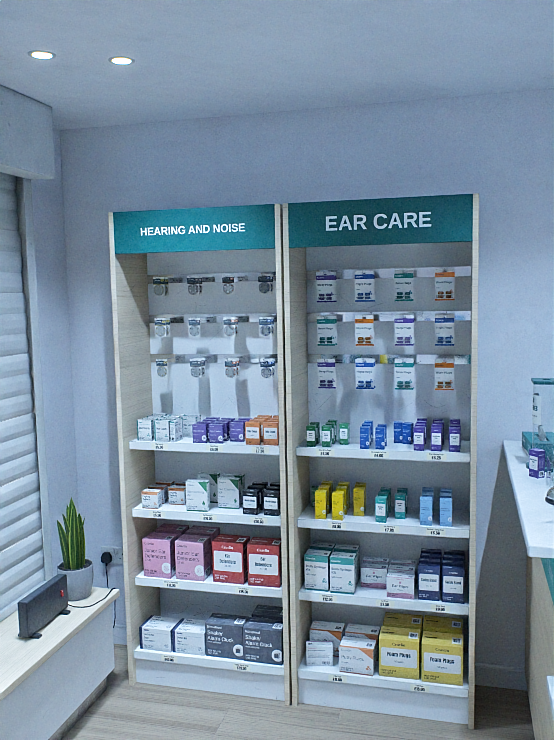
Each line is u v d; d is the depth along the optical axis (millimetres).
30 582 3012
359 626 3111
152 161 3235
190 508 3083
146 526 3272
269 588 3018
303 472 3053
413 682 2861
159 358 3288
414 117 2933
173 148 3204
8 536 2878
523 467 2521
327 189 3053
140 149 3244
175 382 3287
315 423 2971
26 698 2487
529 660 2827
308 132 3047
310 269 3074
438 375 2881
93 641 2935
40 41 2170
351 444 2954
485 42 2257
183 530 3268
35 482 3056
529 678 2821
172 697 3056
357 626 3111
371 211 2677
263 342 3162
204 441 3035
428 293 2962
